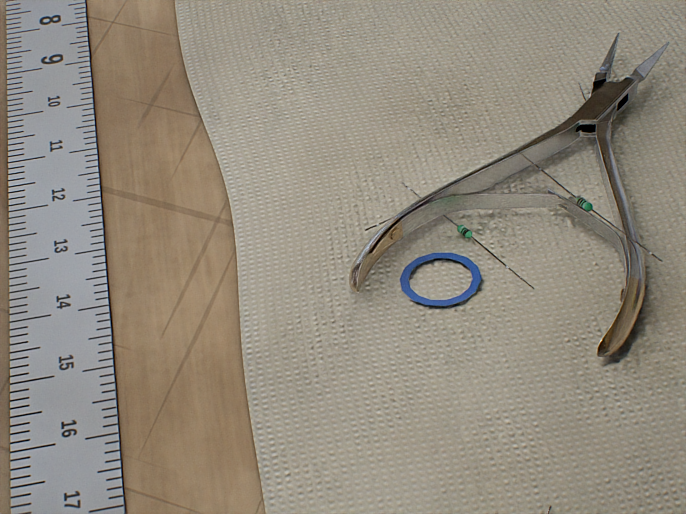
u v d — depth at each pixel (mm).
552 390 437
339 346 457
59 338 470
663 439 421
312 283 478
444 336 456
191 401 448
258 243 494
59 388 455
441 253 481
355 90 548
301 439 432
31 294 486
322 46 570
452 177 509
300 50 569
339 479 421
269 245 493
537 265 475
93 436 440
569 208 484
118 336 471
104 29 593
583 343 449
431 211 488
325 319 466
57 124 549
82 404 450
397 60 559
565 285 467
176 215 509
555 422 429
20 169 532
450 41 565
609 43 555
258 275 483
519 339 453
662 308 457
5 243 507
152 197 517
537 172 507
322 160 521
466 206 490
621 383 437
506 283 470
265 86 555
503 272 474
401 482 418
